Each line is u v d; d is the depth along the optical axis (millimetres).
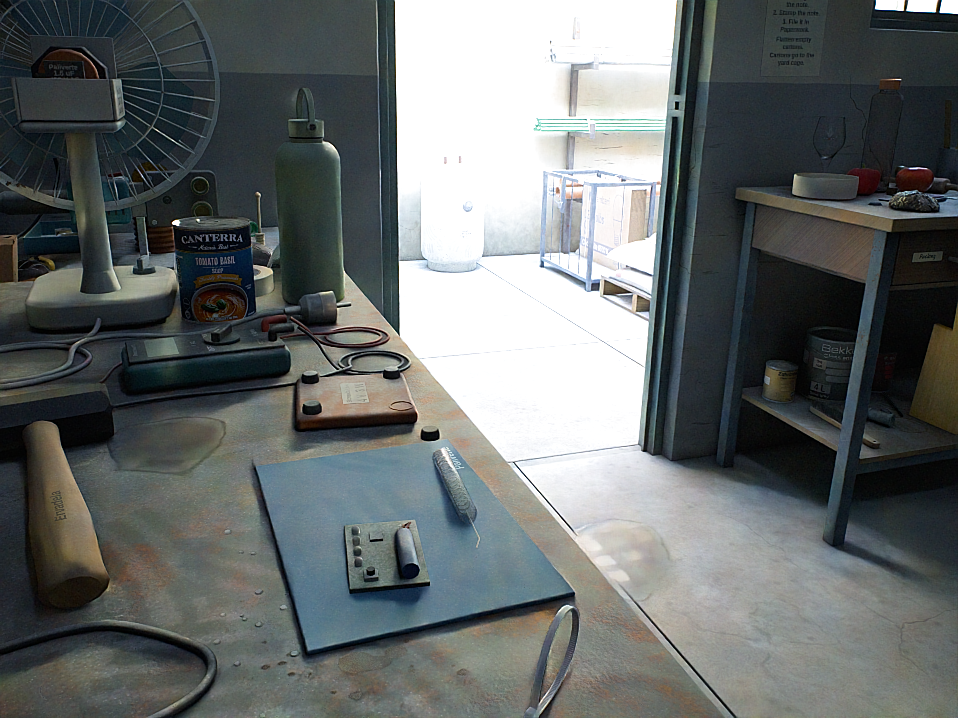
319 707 375
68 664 400
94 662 402
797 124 2376
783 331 2592
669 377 2569
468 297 4558
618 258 4436
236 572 477
